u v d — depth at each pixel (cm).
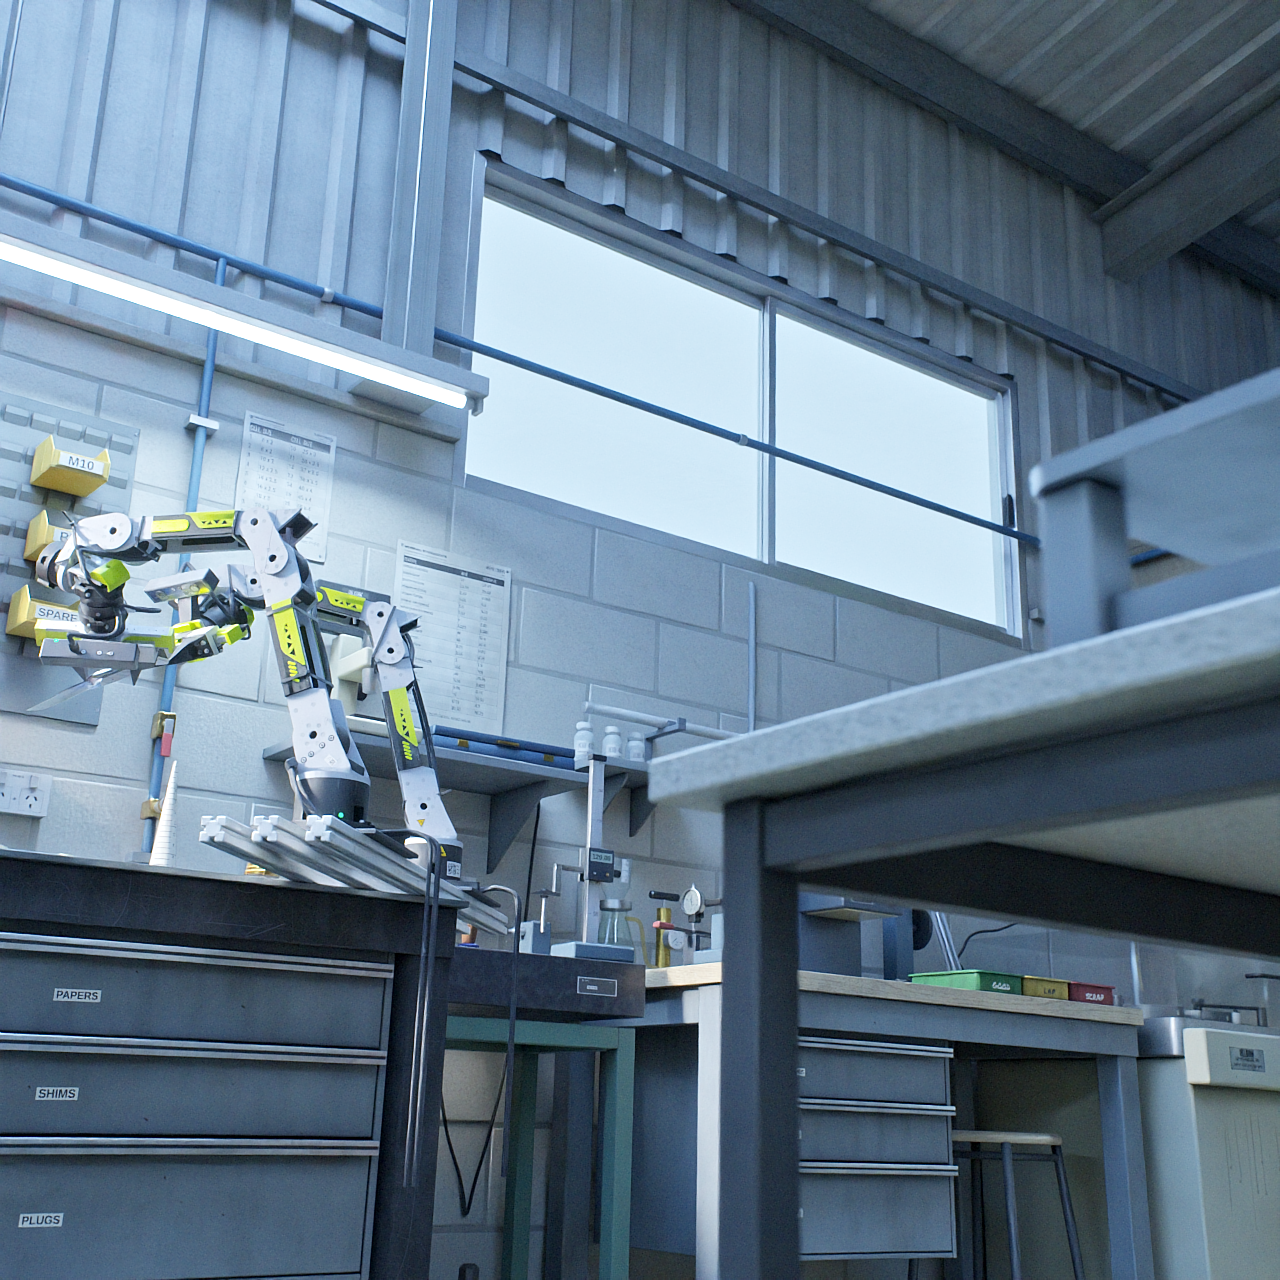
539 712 358.0
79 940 191.4
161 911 197.7
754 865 84.9
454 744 317.0
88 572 215.8
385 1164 210.9
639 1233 310.7
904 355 472.4
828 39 460.6
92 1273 186.2
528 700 356.9
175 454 319.8
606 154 413.3
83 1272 185.7
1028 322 490.5
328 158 360.5
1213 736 63.8
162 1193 192.8
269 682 320.0
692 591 394.5
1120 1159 350.8
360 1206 207.1
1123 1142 351.1
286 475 333.1
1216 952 110.4
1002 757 72.6
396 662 251.8
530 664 359.6
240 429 330.0
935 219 492.6
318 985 210.7
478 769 319.4
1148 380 522.9
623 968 298.5
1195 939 106.7
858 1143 308.1
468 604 352.7
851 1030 310.1
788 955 84.5
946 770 75.3
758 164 448.9
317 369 343.1
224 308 304.3
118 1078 192.9
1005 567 476.9
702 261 427.0
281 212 349.4
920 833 75.9
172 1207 193.2
